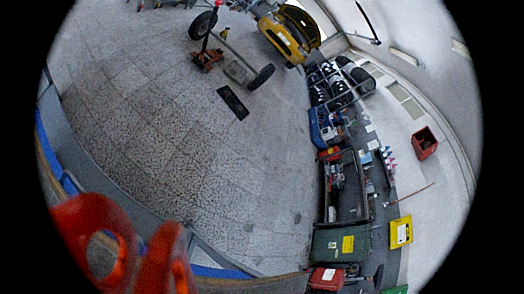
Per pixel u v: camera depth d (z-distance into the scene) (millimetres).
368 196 1533
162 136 778
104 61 436
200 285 62
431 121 926
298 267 1051
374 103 2545
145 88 759
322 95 3619
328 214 1621
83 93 282
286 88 2949
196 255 561
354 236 1046
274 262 911
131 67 671
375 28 1868
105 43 409
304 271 1069
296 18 2325
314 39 2555
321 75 5791
